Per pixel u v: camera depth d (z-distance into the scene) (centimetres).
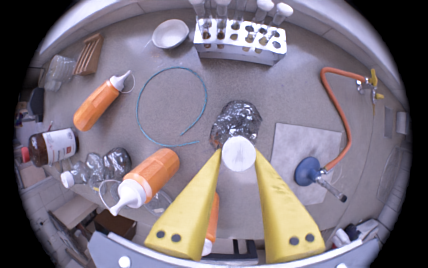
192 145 29.8
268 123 28.0
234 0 19.3
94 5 13.1
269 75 25.8
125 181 15.2
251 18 22.8
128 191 14.5
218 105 27.8
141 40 25.0
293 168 29.3
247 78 26.3
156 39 23.2
